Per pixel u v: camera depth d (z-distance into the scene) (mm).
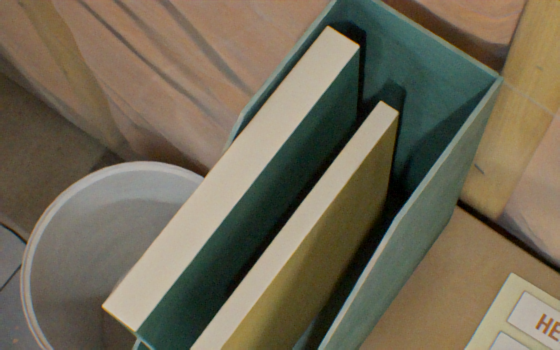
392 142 564
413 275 730
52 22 1239
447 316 719
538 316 714
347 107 571
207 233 484
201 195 491
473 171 713
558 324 711
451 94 548
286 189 561
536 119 582
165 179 1319
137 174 1307
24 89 1738
